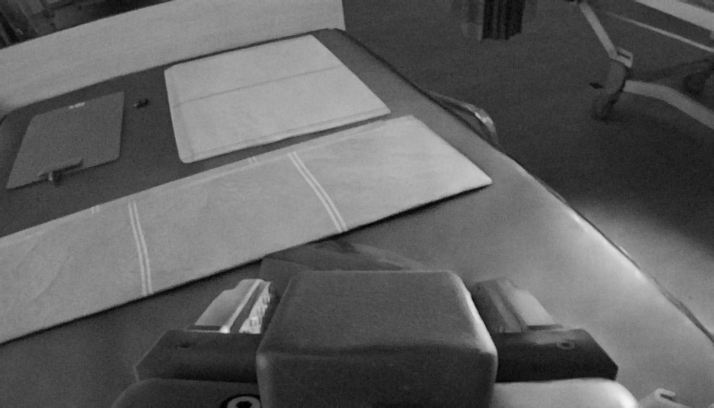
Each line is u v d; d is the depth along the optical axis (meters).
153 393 0.077
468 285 0.555
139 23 1.073
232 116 0.874
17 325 0.529
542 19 2.938
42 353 0.508
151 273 0.586
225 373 0.087
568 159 1.788
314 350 0.060
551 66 2.395
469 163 0.716
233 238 0.624
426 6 3.213
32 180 0.784
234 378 0.087
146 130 0.880
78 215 0.687
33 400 0.460
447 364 0.059
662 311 0.500
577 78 2.283
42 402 0.459
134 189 0.741
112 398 0.463
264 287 0.150
